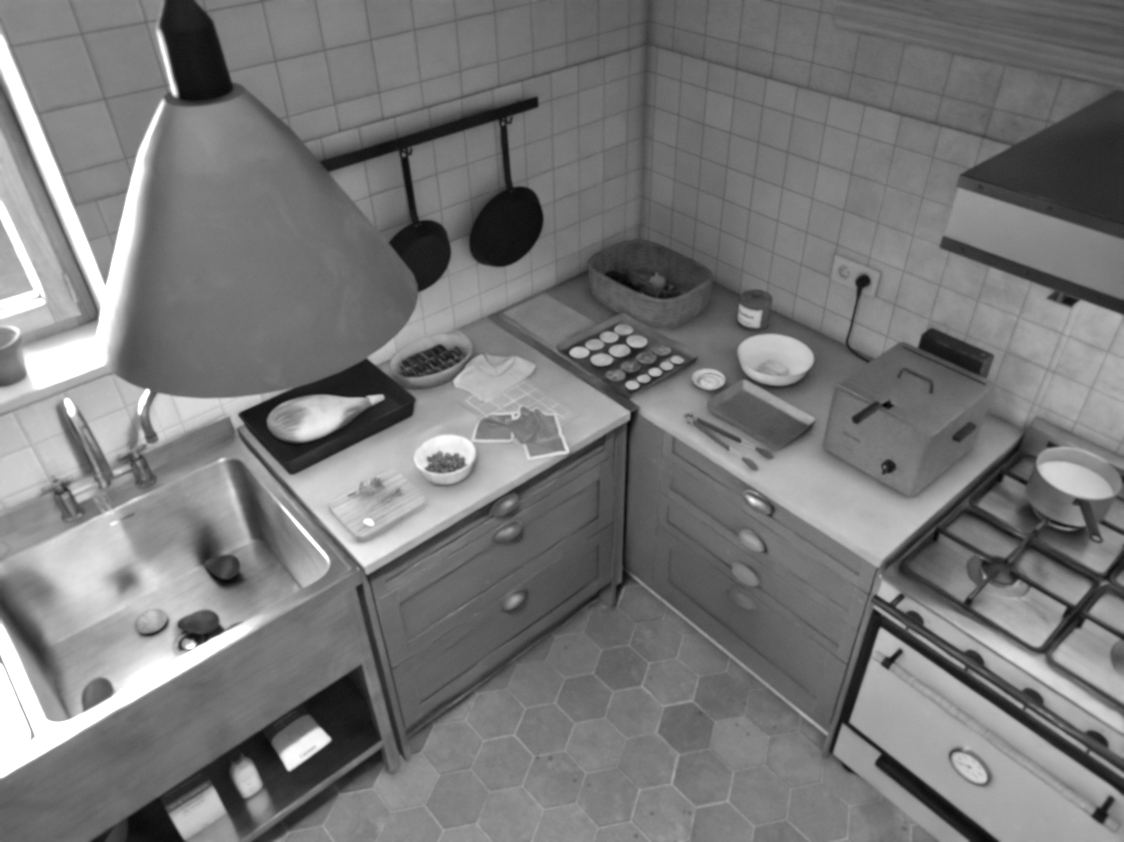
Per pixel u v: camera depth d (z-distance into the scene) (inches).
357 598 81.57
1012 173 58.13
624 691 108.43
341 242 27.83
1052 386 87.88
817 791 97.86
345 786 99.35
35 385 79.88
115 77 71.92
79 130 71.96
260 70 79.42
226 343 26.20
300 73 82.00
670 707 106.54
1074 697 68.81
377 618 85.84
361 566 79.36
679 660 112.08
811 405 96.36
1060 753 72.00
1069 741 71.84
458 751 102.47
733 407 96.22
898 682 83.45
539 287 116.94
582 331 108.96
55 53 68.41
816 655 94.13
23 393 78.94
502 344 107.26
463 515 84.85
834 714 96.17
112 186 75.61
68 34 68.41
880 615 83.85
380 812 96.88
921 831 94.22
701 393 98.50
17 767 64.05
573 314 112.22
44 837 68.98
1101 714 67.61
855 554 83.24
